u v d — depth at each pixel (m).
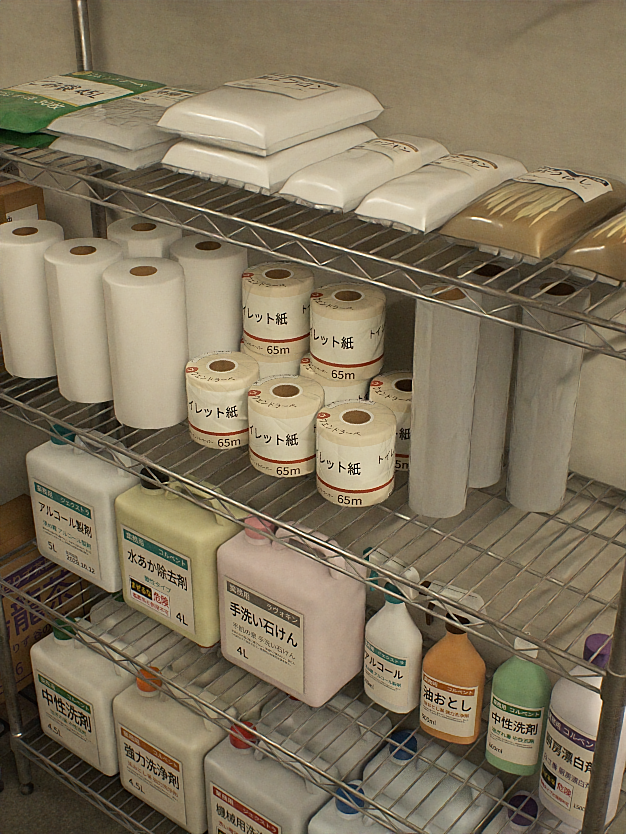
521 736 1.611
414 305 1.700
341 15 1.587
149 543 1.856
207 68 1.779
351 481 1.510
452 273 1.635
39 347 1.833
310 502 2.010
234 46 1.728
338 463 1.503
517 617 1.806
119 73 1.905
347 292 1.621
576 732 1.492
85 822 2.282
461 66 1.500
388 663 1.720
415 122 1.578
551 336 1.133
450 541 1.835
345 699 1.968
